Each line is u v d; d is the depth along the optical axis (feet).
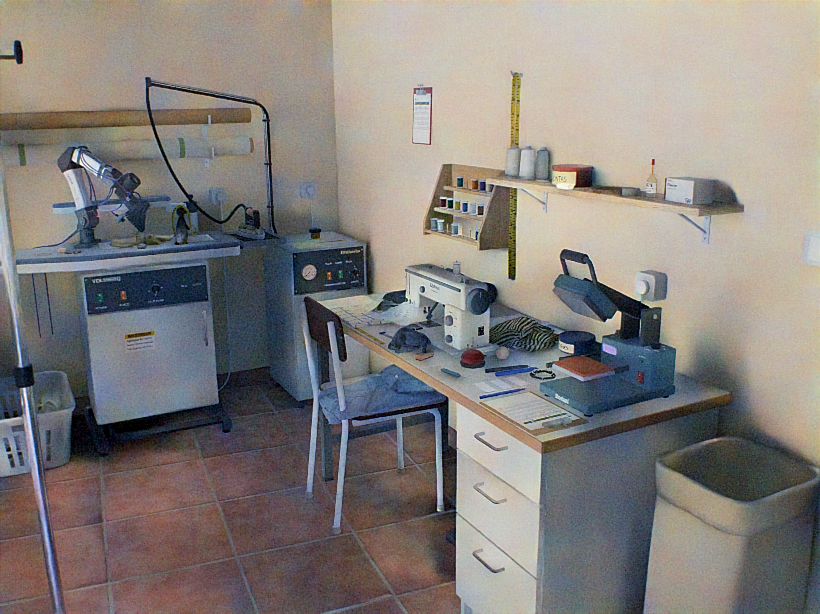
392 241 12.687
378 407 9.133
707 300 7.152
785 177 6.277
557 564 6.427
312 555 8.937
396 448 11.704
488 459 6.792
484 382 7.250
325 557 8.895
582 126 8.356
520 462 6.358
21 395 4.861
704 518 5.921
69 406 11.002
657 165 7.486
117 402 11.773
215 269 13.658
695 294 7.270
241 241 12.068
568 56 8.408
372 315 9.309
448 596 8.164
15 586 8.323
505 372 7.421
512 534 6.596
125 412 11.862
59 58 11.813
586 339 7.993
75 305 12.683
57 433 10.966
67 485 10.590
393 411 9.224
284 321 13.223
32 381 4.866
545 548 6.321
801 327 6.318
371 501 10.151
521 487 6.390
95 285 11.330
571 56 8.366
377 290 13.420
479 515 7.046
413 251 12.094
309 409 13.223
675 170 7.296
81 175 11.493
